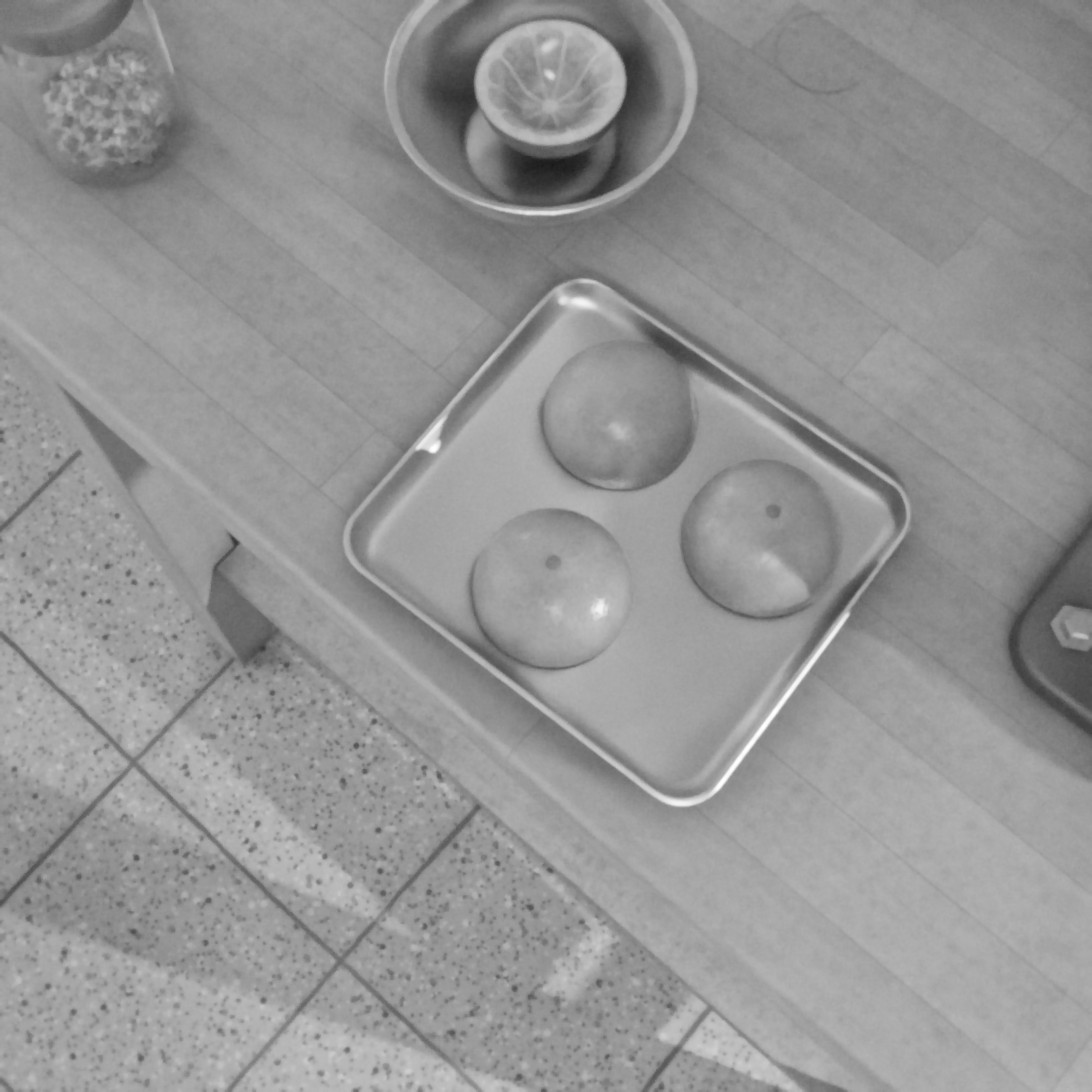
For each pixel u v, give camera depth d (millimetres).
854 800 676
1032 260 767
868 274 766
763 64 811
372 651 725
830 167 788
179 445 741
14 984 1529
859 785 678
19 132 806
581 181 787
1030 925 656
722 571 688
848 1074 1239
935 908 659
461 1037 1503
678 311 761
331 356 756
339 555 720
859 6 823
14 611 1664
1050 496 723
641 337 752
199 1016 1514
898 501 712
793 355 752
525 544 680
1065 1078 634
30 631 1656
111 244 781
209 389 752
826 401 743
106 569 1679
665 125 768
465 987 1519
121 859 1569
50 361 761
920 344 752
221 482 734
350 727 1613
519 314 763
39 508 1706
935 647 699
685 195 784
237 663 1639
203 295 770
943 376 746
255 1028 1509
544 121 778
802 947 654
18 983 1529
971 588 708
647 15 768
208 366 756
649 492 725
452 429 735
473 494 726
